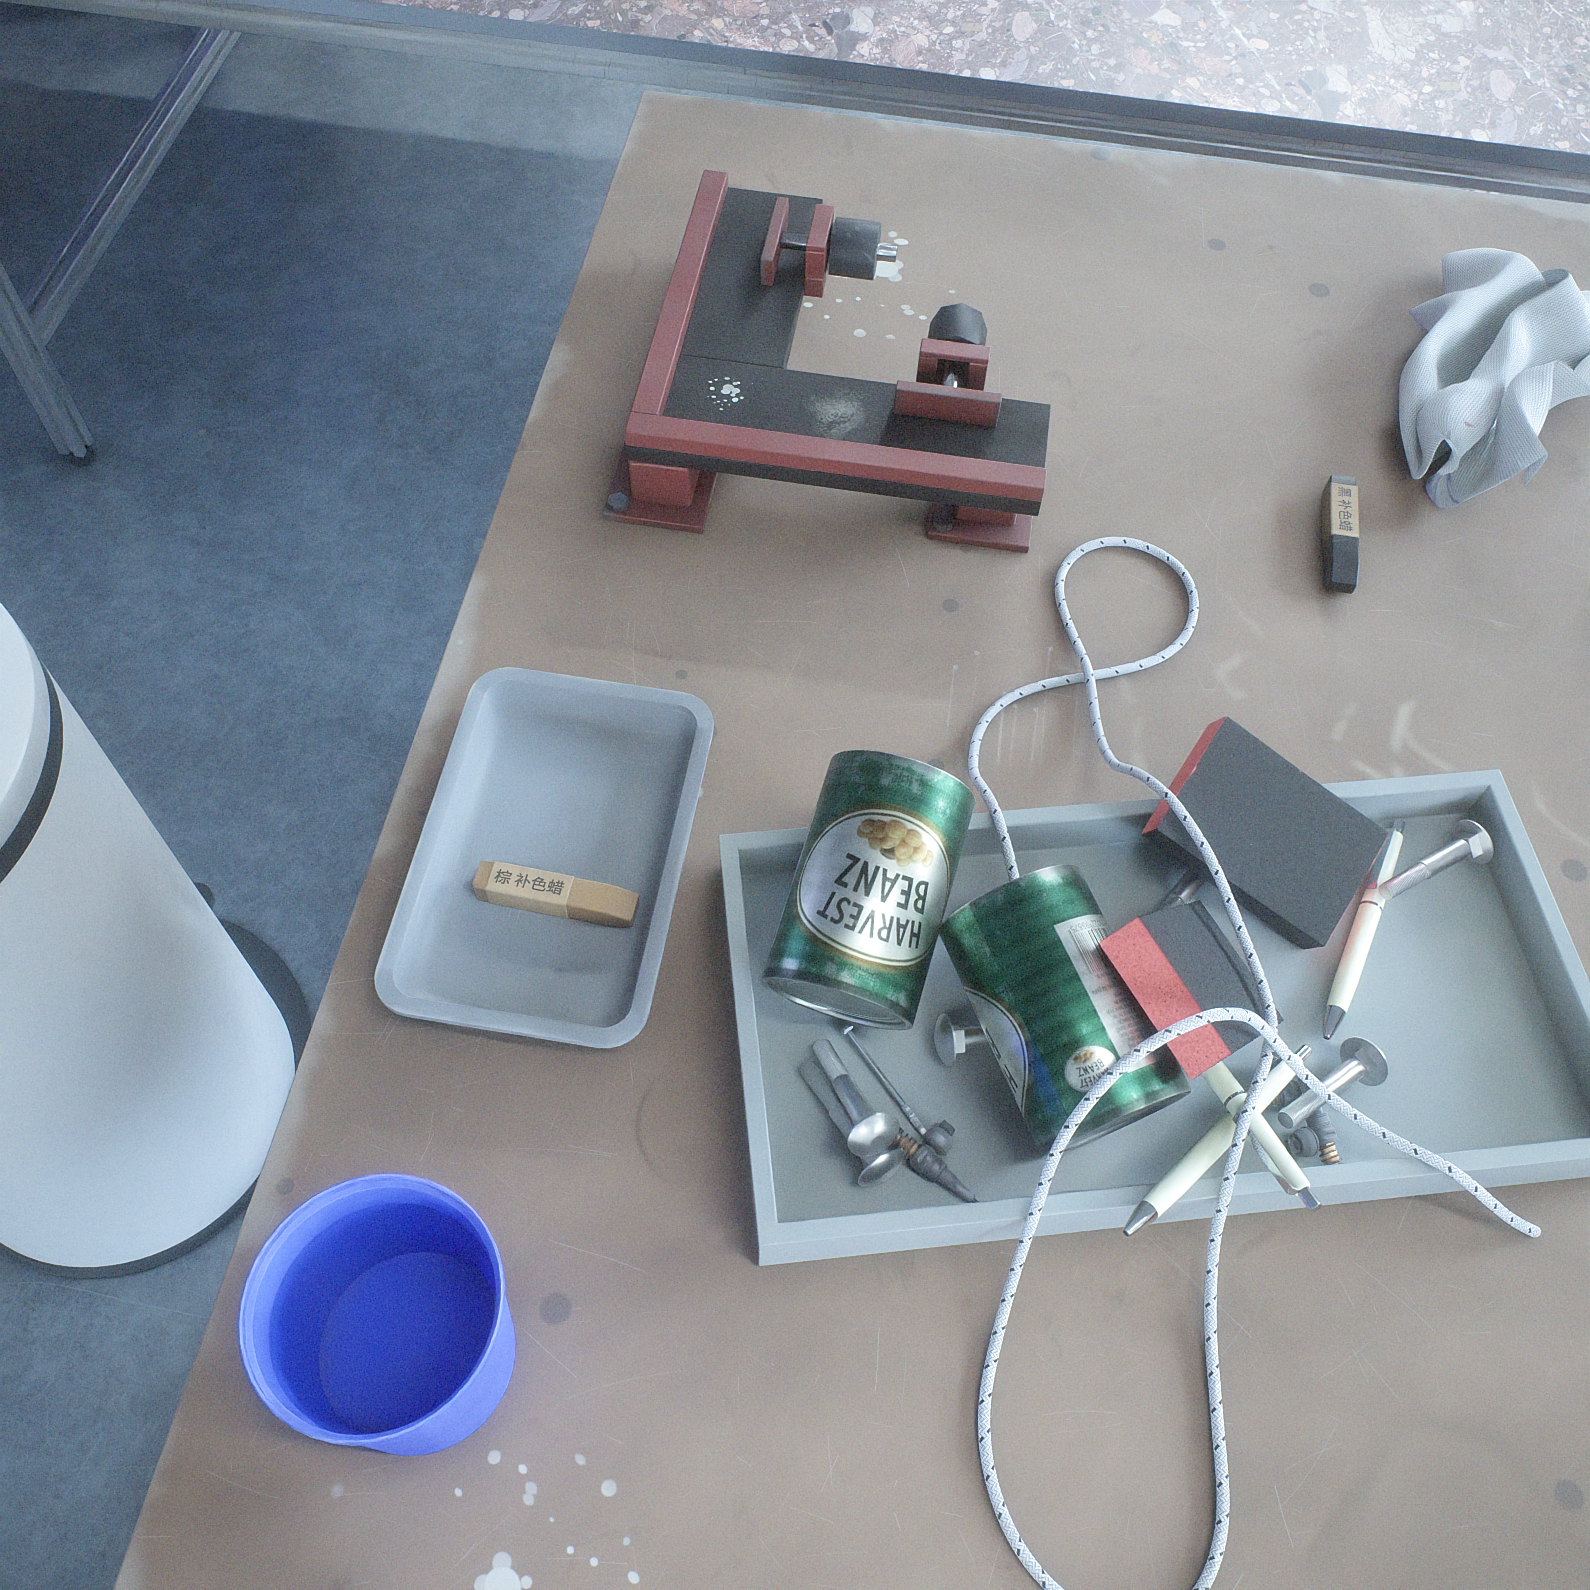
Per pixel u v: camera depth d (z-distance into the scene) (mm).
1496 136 1291
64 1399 1405
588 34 1344
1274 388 945
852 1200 661
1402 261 1013
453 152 2388
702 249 909
